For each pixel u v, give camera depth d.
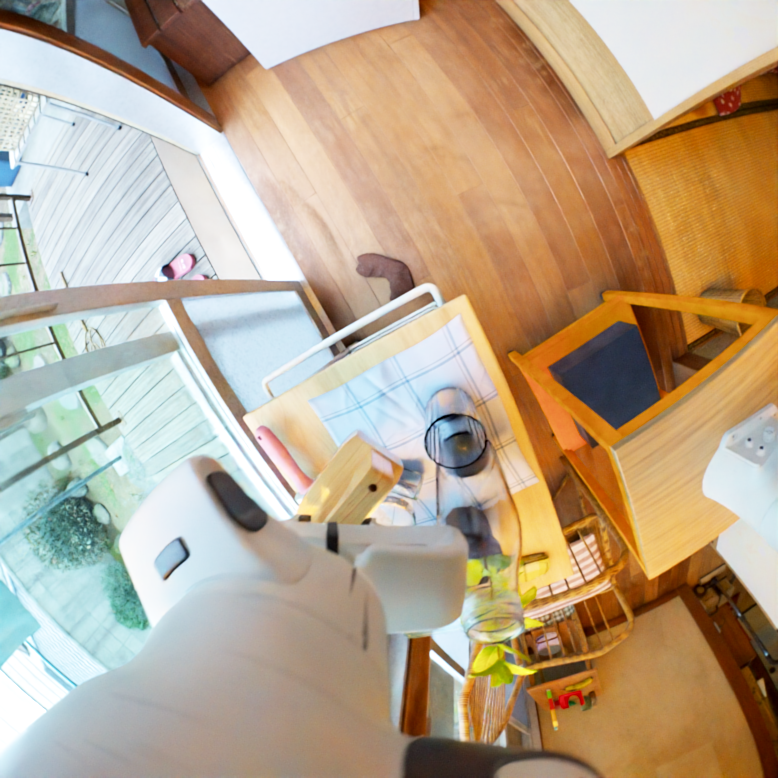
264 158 0.914
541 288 0.948
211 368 0.489
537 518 0.432
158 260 1.085
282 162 0.912
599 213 0.828
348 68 0.764
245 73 0.788
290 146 0.889
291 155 0.900
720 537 0.838
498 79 0.720
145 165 0.943
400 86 0.775
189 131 0.767
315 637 0.066
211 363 0.494
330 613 0.078
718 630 0.898
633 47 0.353
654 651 1.099
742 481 0.288
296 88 0.806
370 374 0.390
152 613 0.082
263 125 0.866
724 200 0.683
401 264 0.974
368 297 1.040
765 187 0.589
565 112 0.724
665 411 0.358
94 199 1.014
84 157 0.936
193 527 0.092
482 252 0.939
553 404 0.922
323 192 0.936
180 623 0.059
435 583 0.144
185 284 0.499
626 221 0.816
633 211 0.801
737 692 0.495
